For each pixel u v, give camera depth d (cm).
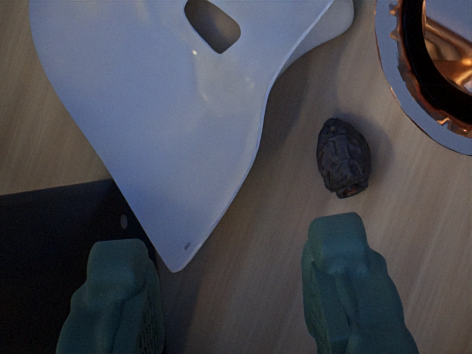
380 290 26.3
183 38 47.7
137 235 47.3
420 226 44.3
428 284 44.0
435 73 26.8
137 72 47.5
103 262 26.4
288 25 45.2
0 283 38.3
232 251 47.3
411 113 23.5
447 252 43.8
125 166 46.4
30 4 46.5
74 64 46.9
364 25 45.6
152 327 27.0
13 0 52.2
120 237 46.0
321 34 44.1
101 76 47.1
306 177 46.2
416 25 26.0
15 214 39.6
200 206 43.5
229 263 47.4
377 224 44.9
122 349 24.6
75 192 43.4
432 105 23.5
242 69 44.9
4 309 38.3
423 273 44.1
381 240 44.9
